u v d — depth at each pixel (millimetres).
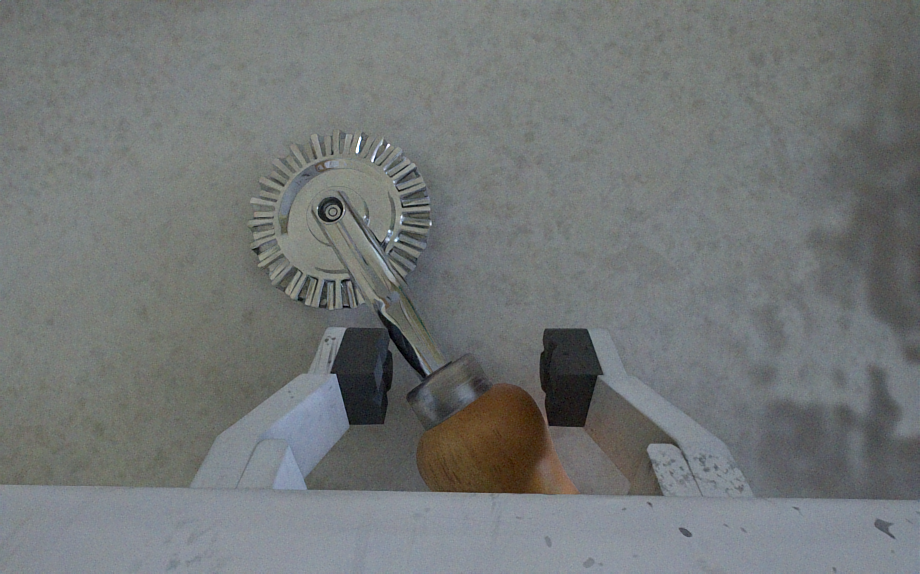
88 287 122
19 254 122
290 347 121
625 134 124
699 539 52
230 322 121
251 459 72
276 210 114
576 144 124
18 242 122
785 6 126
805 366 121
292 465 75
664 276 122
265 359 121
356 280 106
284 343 121
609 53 125
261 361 121
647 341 121
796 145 124
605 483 120
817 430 120
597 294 122
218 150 123
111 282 122
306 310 121
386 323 105
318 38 125
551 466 93
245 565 51
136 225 122
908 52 125
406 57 125
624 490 119
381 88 124
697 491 65
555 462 96
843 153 124
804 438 120
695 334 121
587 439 120
